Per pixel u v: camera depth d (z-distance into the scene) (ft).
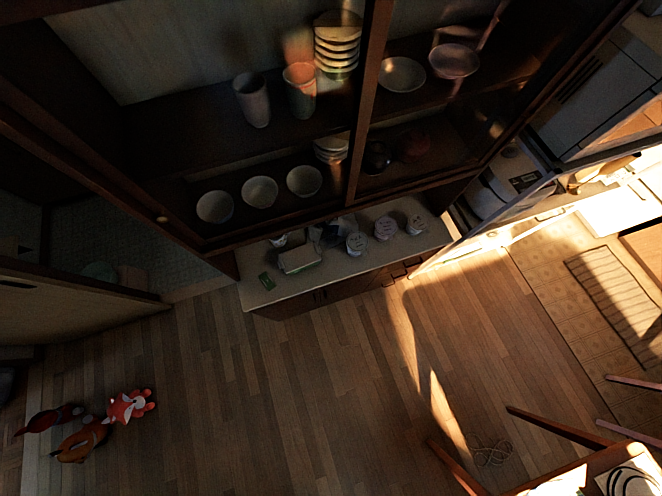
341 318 5.951
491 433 5.100
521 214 3.692
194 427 5.248
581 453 4.954
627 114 1.754
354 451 5.045
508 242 6.036
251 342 5.808
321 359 5.650
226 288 6.263
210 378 5.564
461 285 6.162
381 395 5.378
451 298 6.058
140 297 5.556
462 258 5.937
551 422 4.224
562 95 2.079
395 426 5.177
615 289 6.028
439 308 5.982
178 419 5.304
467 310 5.952
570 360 5.533
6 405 5.466
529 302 5.986
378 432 5.148
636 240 5.988
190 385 5.524
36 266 3.595
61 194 6.774
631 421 5.120
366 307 6.028
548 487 2.979
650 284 6.072
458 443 5.054
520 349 5.633
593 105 1.912
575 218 6.722
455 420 5.191
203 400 5.418
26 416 5.384
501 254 6.417
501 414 5.210
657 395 5.268
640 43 1.599
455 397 5.335
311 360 5.647
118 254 6.646
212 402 5.400
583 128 2.015
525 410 5.225
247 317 6.006
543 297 6.020
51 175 6.186
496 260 6.364
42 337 5.074
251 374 5.574
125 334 5.931
